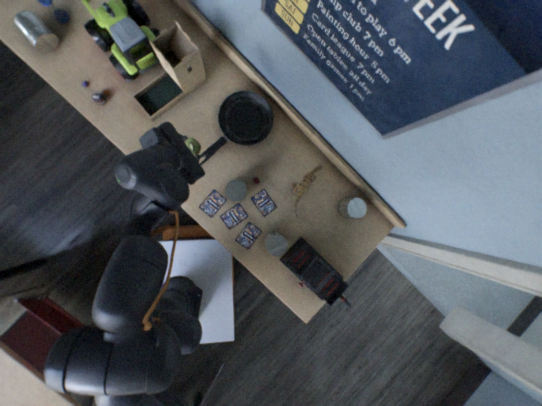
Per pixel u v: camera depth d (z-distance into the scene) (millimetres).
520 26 350
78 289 1905
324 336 2113
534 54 361
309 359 2100
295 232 1165
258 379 2055
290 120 1160
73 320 1482
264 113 1138
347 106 809
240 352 2038
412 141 710
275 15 700
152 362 512
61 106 1886
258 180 1122
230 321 1219
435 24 423
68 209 1895
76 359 497
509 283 852
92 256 1914
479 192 669
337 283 1119
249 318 2044
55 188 1884
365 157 975
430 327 2216
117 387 503
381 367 2169
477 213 740
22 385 1183
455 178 696
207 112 1120
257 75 1073
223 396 2025
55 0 1052
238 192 1046
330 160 1177
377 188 1105
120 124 1081
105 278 534
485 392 2101
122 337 519
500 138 512
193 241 1199
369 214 1203
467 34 401
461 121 547
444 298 2229
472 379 2222
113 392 509
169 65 865
